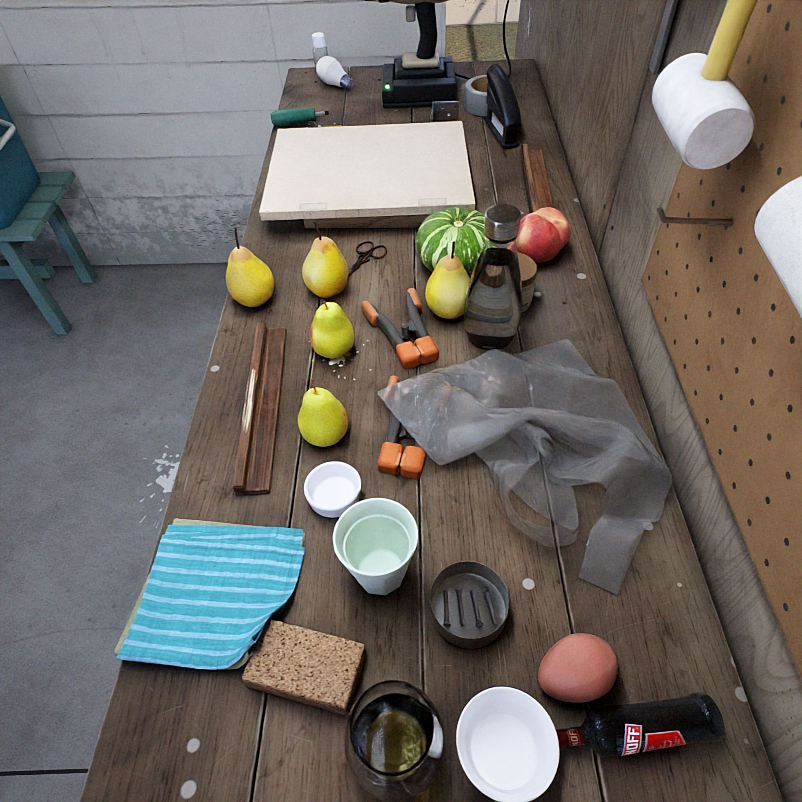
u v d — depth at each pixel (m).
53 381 2.128
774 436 0.511
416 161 1.164
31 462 1.910
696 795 0.560
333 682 0.602
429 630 0.659
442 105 1.372
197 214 2.358
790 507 0.493
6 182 1.940
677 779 0.568
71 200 2.323
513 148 1.306
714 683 0.618
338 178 1.136
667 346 0.720
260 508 0.763
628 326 0.925
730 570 0.641
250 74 1.971
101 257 2.514
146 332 2.271
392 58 1.933
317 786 0.574
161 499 1.805
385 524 0.685
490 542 0.722
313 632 0.634
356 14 1.841
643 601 0.672
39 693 1.476
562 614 0.665
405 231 1.130
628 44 0.914
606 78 1.016
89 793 0.578
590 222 1.115
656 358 0.820
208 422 0.855
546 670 0.592
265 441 0.819
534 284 0.952
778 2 0.502
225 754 0.593
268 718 0.612
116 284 2.457
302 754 0.590
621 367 0.893
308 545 0.729
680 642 0.644
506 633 0.654
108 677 1.491
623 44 0.935
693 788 0.564
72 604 1.612
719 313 0.597
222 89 2.005
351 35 1.881
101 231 2.417
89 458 1.911
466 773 0.535
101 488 1.838
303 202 1.089
